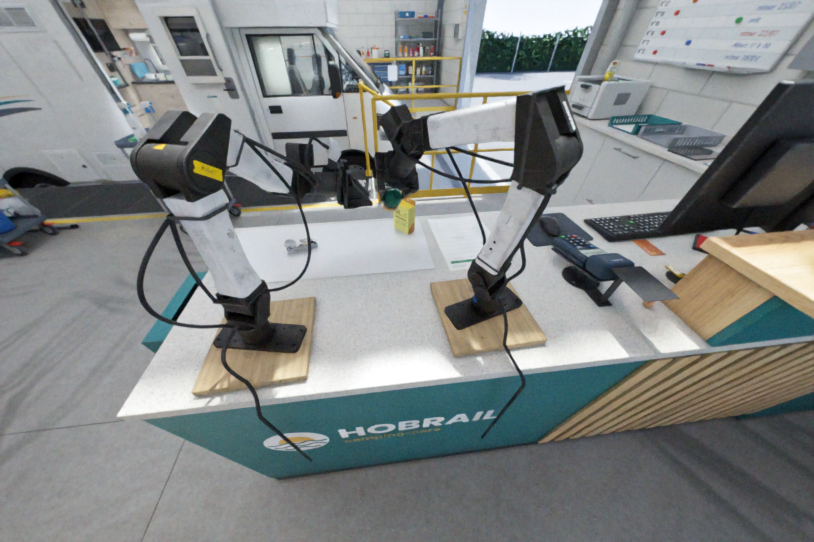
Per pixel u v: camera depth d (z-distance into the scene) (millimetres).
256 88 3123
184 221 392
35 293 1984
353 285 742
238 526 1037
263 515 1060
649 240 888
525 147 359
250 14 2576
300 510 1071
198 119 361
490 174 5017
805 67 1247
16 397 1414
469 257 828
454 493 1106
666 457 1192
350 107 3333
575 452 1209
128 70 4037
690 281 619
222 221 420
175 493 1113
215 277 467
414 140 514
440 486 1123
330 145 613
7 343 1663
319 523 1042
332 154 603
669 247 859
